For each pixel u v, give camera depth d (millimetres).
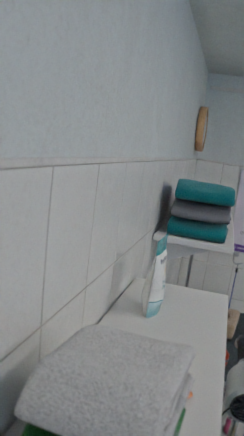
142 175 1111
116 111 777
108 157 774
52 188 551
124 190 944
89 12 556
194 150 2534
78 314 761
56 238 595
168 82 1267
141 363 452
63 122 548
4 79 386
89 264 777
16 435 500
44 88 473
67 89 538
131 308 999
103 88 680
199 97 2333
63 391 384
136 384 393
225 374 1929
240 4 1362
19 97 422
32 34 418
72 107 567
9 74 393
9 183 435
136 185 1060
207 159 2803
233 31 1695
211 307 1065
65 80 526
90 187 706
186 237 1451
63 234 620
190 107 1963
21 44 402
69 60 525
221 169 2785
